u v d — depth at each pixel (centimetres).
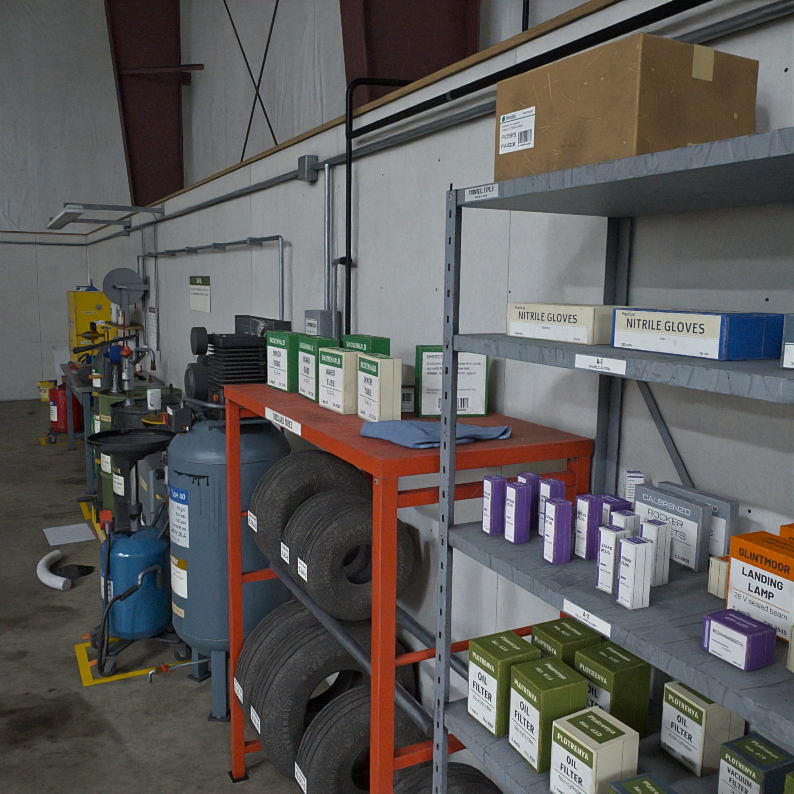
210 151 823.1
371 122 285.9
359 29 317.6
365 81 291.9
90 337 605.2
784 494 141.9
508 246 214.0
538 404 205.6
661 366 106.1
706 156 97.6
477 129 224.5
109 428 539.2
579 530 144.4
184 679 359.0
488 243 222.6
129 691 347.8
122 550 359.3
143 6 837.7
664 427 166.0
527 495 151.6
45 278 1154.3
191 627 322.3
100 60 1151.7
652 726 161.6
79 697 342.2
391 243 276.8
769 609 113.9
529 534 158.2
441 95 229.9
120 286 701.0
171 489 322.1
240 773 287.8
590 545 143.5
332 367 218.1
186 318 583.4
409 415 214.3
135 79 844.0
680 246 160.3
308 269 351.1
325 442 186.8
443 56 344.2
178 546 321.6
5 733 314.4
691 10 154.7
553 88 134.7
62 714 328.7
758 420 146.0
